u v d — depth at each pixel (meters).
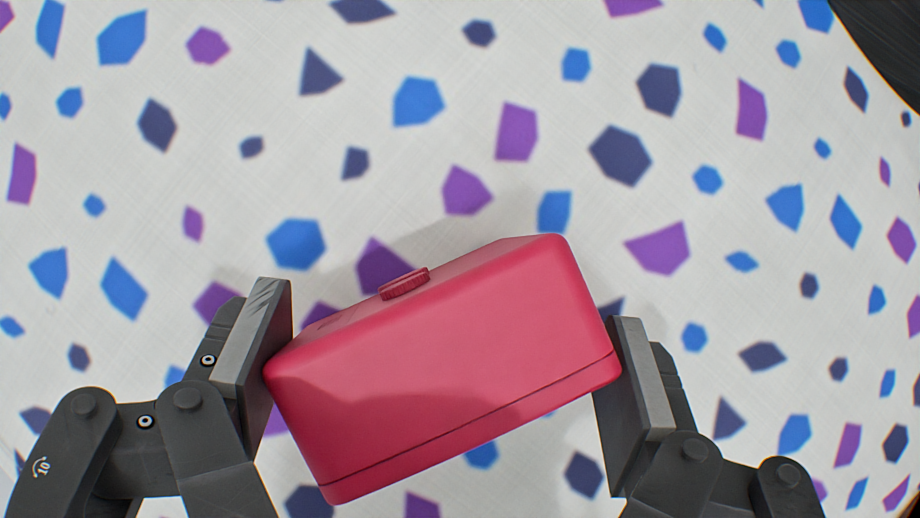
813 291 0.199
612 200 0.193
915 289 0.204
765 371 0.198
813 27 0.200
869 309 0.202
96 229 0.180
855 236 0.201
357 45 0.187
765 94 0.198
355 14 0.187
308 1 0.185
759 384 0.198
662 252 0.194
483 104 0.190
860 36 0.195
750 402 0.197
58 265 0.179
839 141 0.200
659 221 0.194
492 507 0.190
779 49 0.198
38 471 0.082
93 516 0.098
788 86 0.198
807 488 0.097
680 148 0.195
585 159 0.192
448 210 0.189
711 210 0.196
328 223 0.186
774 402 0.198
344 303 0.187
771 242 0.198
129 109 0.181
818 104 0.200
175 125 0.182
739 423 0.197
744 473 0.107
